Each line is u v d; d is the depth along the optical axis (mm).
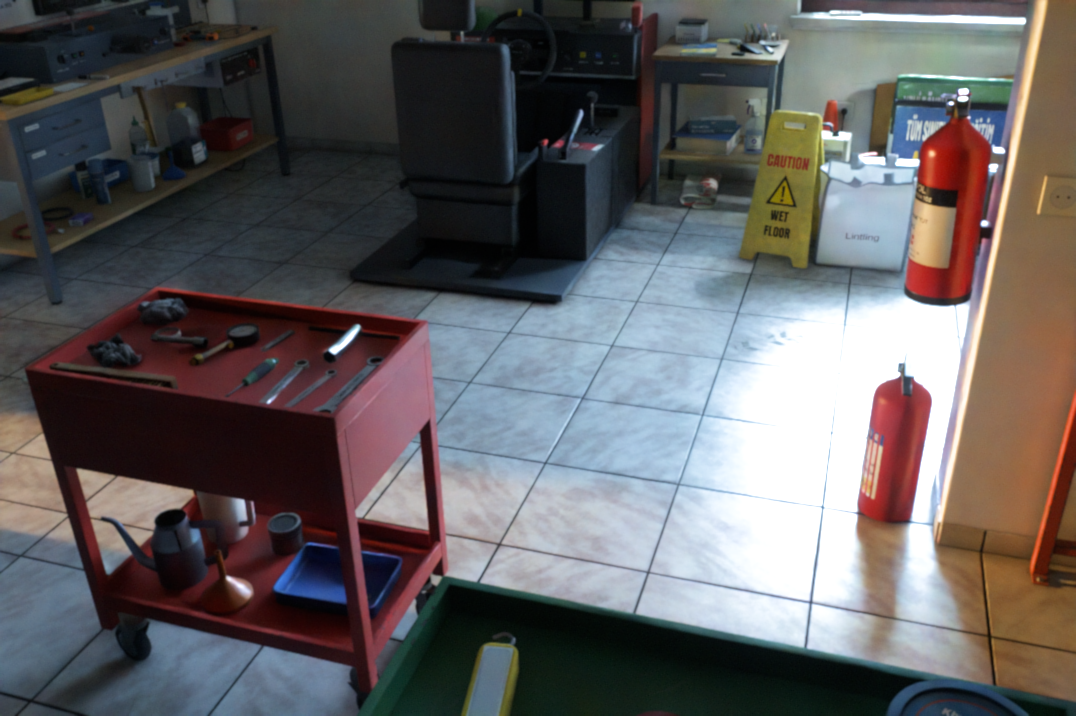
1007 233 2188
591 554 2580
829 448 3002
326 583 2194
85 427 1906
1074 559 2480
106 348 1989
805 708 941
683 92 5212
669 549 2592
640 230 4687
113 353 1968
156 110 5266
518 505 2777
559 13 5227
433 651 1018
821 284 4083
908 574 2484
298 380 1894
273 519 2302
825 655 954
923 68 4806
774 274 4186
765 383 3360
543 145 4078
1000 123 4473
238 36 4991
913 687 836
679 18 5052
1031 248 2187
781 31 4929
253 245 4625
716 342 3639
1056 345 2264
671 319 3820
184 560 2161
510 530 2677
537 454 3005
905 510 2656
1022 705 903
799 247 4223
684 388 3342
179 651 2302
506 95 3842
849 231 4142
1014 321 2270
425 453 2159
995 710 816
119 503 2828
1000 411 2375
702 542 2614
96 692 2196
